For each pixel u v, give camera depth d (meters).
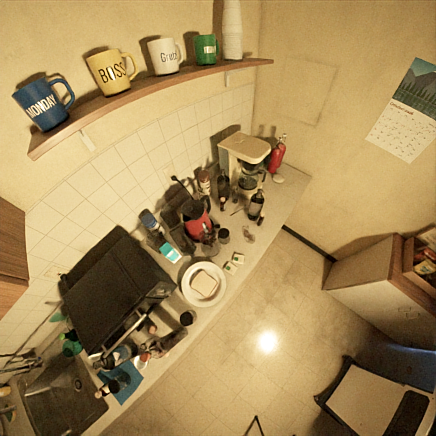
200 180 0.871
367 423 0.420
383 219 0.821
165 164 0.711
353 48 0.394
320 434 0.666
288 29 0.490
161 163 0.688
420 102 0.344
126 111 0.429
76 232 0.508
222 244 0.813
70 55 0.219
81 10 0.166
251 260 0.756
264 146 0.733
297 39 0.506
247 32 0.530
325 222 1.265
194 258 0.780
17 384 0.358
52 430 0.302
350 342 1.075
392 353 0.913
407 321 0.683
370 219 0.903
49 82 0.178
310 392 0.898
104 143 0.435
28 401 0.332
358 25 0.316
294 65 0.615
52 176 0.350
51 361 0.470
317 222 1.339
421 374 0.700
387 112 0.473
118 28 0.249
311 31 0.443
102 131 0.407
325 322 1.221
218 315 1.364
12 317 0.362
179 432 0.778
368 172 0.732
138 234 0.803
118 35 0.262
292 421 0.778
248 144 0.748
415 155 0.480
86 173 0.438
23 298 0.392
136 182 0.636
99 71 0.225
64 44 0.193
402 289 0.598
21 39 0.125
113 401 0.412
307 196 1.228
